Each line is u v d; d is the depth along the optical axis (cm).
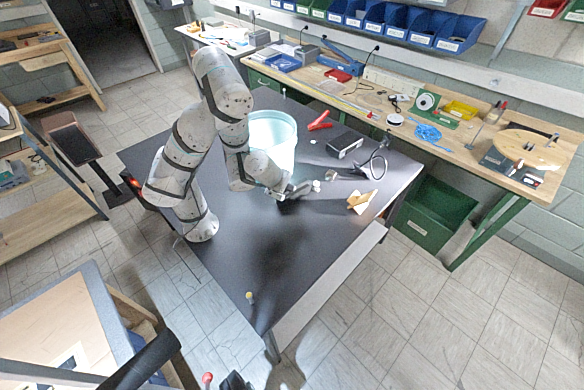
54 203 219.1
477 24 141.9
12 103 321.5
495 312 164.9
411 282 179.4
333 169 137.5
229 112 60.2
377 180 131.2
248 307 90.8
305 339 157.3
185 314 168.9
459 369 145.3
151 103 358.4
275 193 106.8
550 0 118.4
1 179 161.0
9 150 293.7
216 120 61.6
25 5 287.3
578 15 104.9
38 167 175.8
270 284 96.2
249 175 92.0
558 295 171.0
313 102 276.8
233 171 91.7
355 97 178.8
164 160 71.5
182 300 175.0
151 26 379.5
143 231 214.0
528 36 131.3
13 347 93.1
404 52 174.8
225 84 57.2
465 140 143.4
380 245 199.6
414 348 152.7
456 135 146.7
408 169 136.1
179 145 66.5
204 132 63.9
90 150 195.6
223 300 174.4
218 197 126.1
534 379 141.4
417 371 145.1
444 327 159.9
